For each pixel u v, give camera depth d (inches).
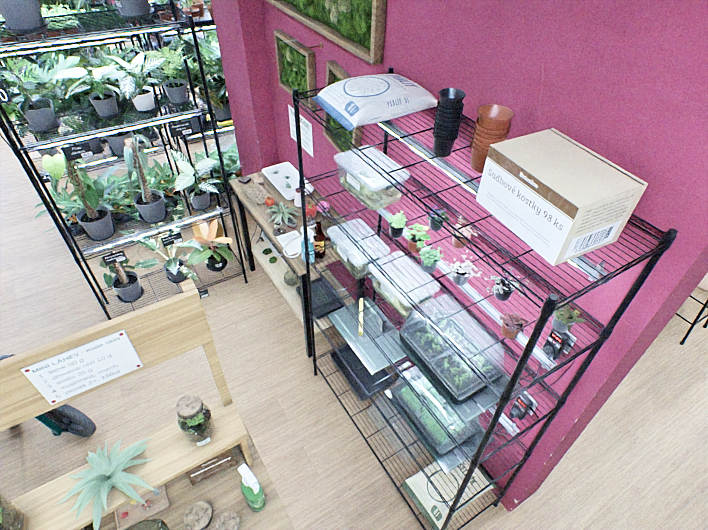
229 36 113.35
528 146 42.61
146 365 45.44
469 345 61.92
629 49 41.87
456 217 71.76
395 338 71.46
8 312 124.85
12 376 38.06
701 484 97.09
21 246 143.82
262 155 127.77
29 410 41.12
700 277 50.12
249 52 108.92
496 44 53.83
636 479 97.33
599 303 54.66
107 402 106.52
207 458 53.75
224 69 126.17
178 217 123.48
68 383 41.46
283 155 127.10
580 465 99.05
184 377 111.76
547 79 49.85
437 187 73.11
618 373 60.08
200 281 135.14
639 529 90.44
